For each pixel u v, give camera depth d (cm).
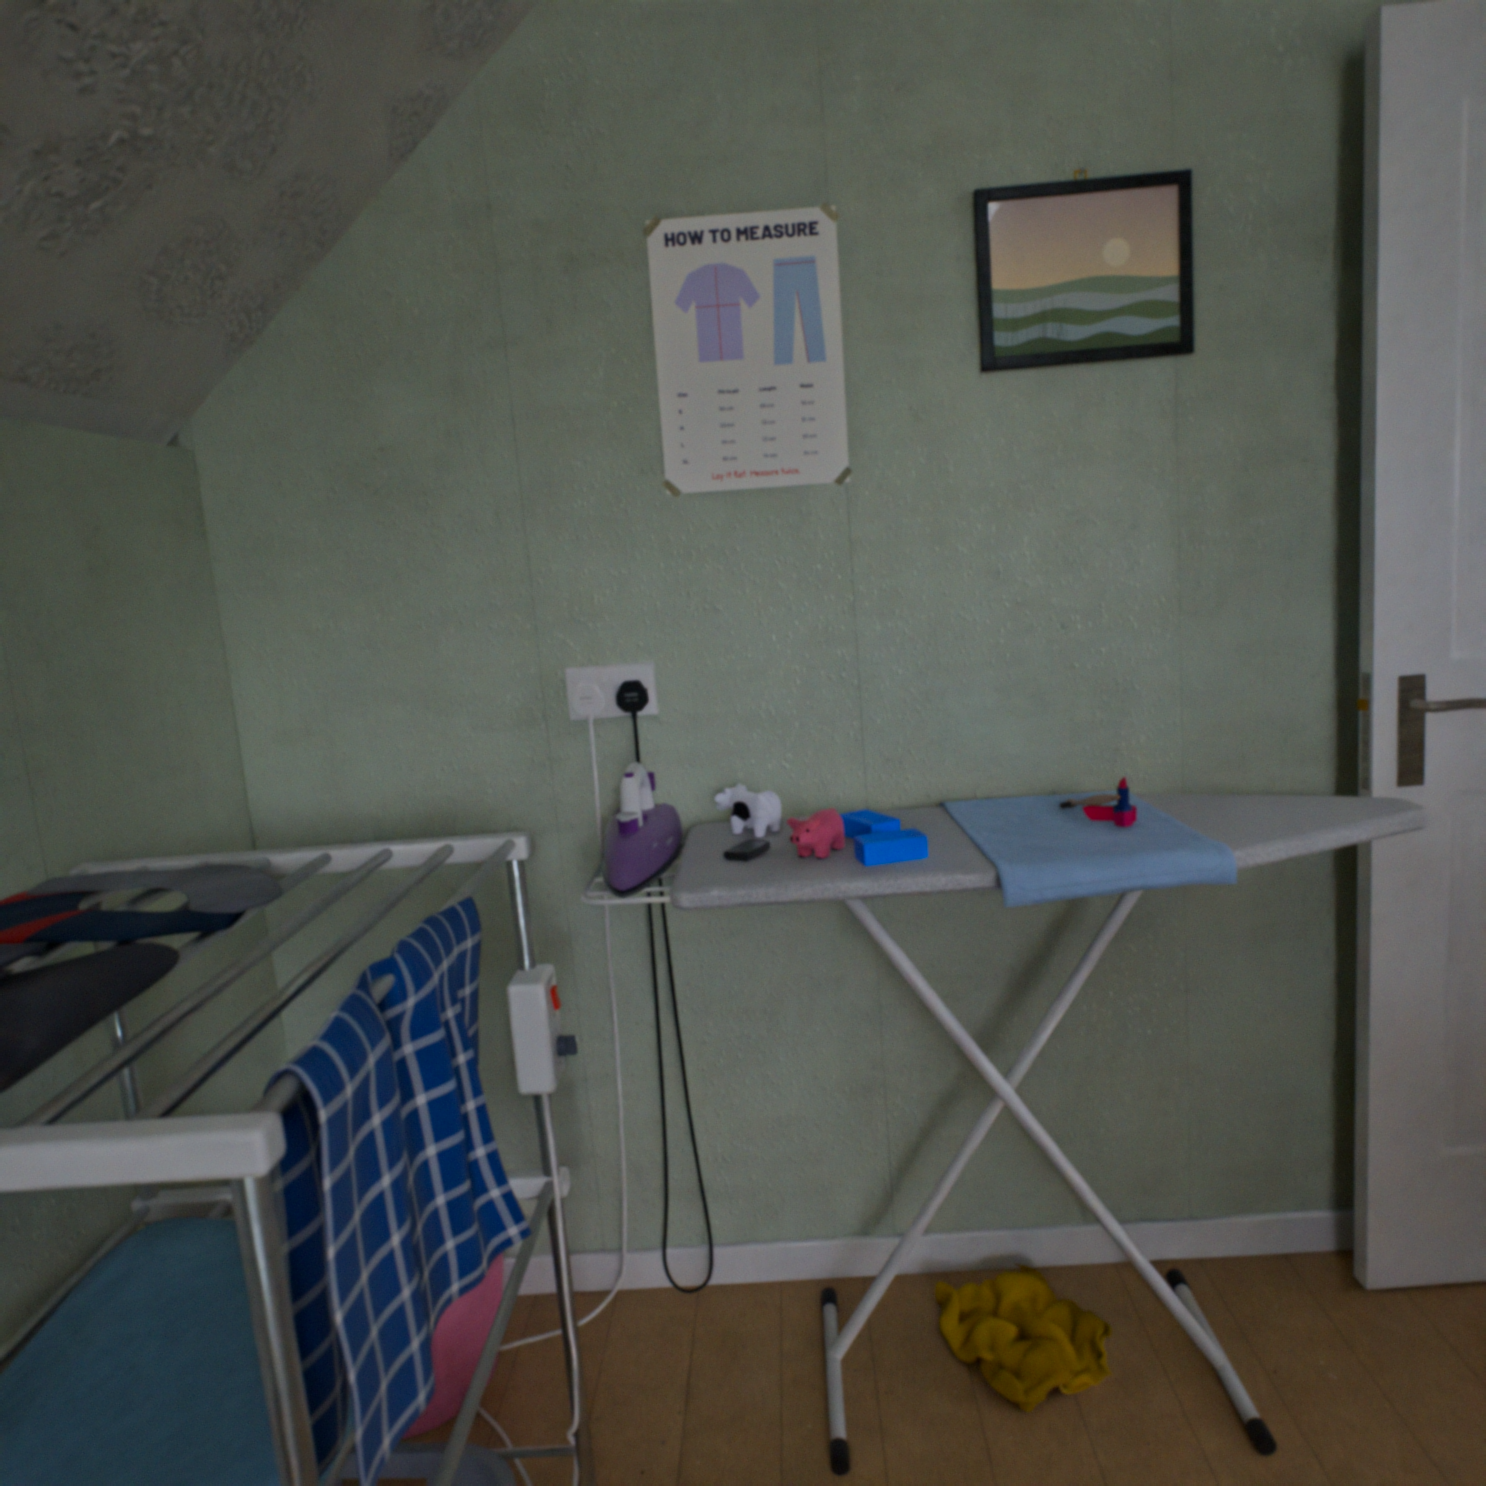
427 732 190.7
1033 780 189.2
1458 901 178.3
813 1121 200.5
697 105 173.2
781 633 186.3
